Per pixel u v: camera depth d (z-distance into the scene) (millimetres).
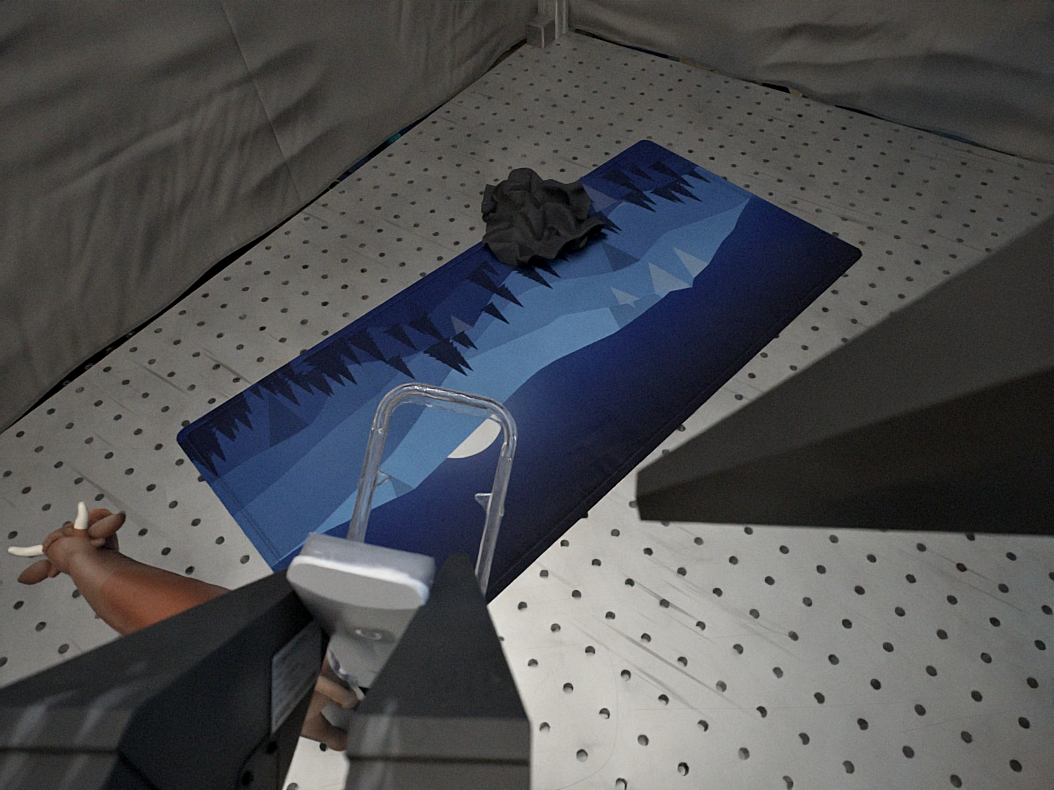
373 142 682
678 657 377
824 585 400
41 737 83
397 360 513
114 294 513
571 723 358
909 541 416
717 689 366
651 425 471
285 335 533
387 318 540
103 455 468
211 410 488
